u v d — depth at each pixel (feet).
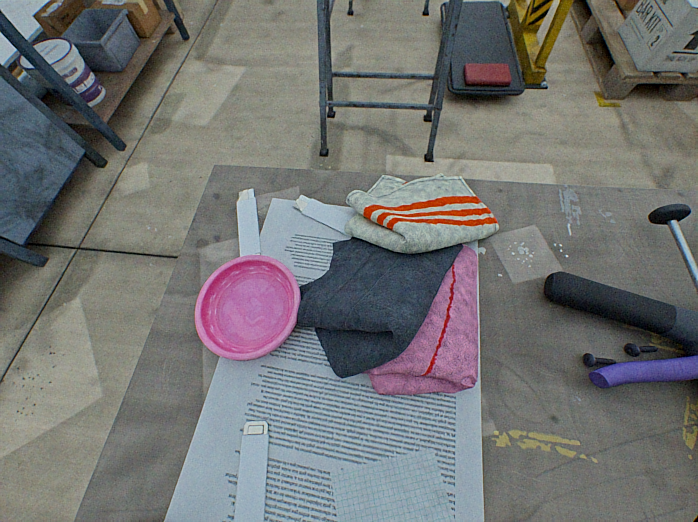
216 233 1.302
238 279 1.162
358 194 1.189
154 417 0.988
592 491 0.849
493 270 1.164
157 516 0.870
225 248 1.266
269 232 1.287
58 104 5.336
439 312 0.991
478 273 1.161
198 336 1.103
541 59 5.468
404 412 0.957
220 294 1.133
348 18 7.219
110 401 3.620
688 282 1.105
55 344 3.970
